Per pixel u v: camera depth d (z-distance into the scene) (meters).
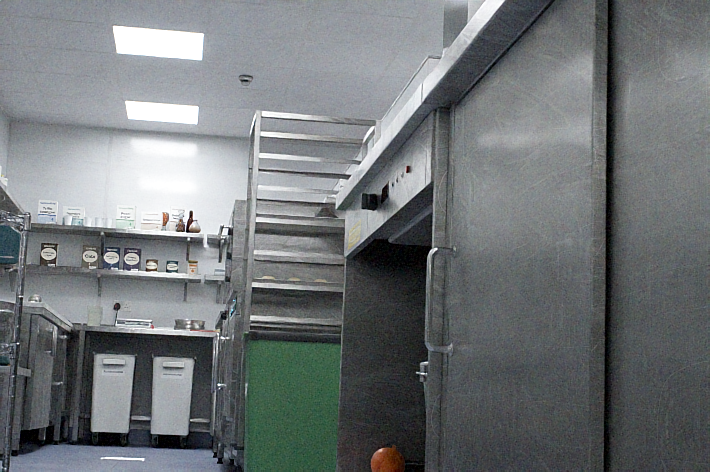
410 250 3.059
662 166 1.133
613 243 1.251
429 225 2.384
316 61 7.653
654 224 1.144
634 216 1.196
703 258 1.030
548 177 1.421
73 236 9.569
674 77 1.117
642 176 1.182
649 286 1.146
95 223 9.368
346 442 2.962
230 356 5.515
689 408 1.039
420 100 1.997
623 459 1.184
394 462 2.621
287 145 9.954
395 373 3.007
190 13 6.814
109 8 6.783
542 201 1.439
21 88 8.615
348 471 2.952
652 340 1.130
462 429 1.767
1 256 6.408
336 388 4.516
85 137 9.700
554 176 1.398
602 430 1.228
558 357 1.340
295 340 4.508
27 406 6.781
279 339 4.499
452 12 3.425
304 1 6.536
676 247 1.088
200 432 9.498
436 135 1.992
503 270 1.596
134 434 9.415
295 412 4.482
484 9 1.585
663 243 1.119
